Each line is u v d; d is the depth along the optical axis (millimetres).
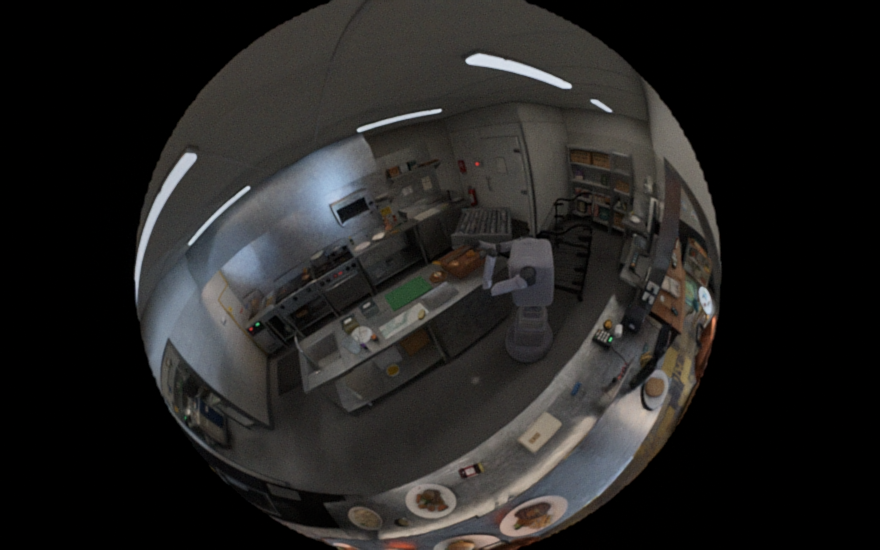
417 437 1692
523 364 2049
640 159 1840
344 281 3324
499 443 836
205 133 222
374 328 1908
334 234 3740
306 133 1198
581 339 1970
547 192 3343
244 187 1490
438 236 3994
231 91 146
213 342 1689
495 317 2410
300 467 1339
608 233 3227
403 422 1872
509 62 580
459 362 2344
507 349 2224
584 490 214
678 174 152
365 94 907
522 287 1406
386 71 638
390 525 418
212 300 2088
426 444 1605
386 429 1828
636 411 392
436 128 3807
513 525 208
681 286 839
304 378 1575
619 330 995
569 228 1966
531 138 2649
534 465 635
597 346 1056
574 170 3578
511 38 323
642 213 1861
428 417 1868
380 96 1060
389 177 3823
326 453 1579
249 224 2040
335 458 1524
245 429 1719
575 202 4063
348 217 3574
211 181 653
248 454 1255
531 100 2140
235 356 2099
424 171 4127
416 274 2416
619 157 2319
